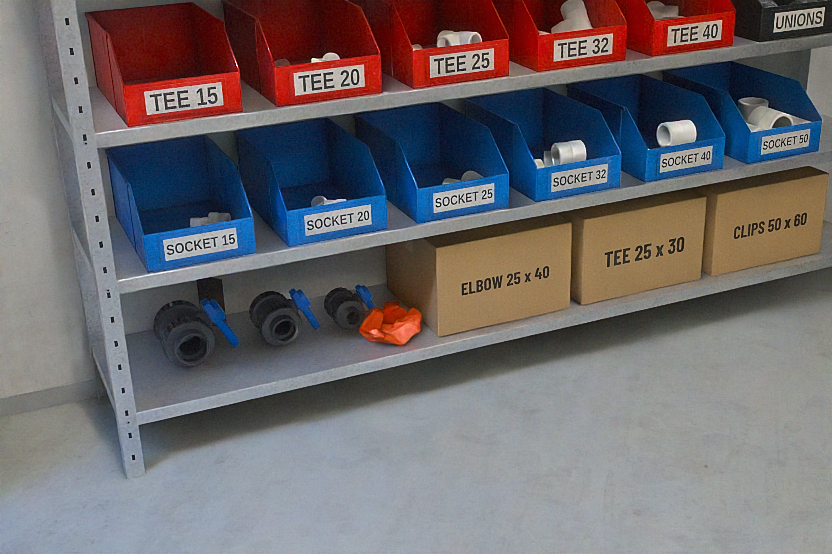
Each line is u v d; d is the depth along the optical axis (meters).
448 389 2.532
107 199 2.401
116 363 2.138
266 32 2.391
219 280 2.483
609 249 2.560
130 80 2.312
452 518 2.084
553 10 2.599
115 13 2.254
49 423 2.445
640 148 2.497
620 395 2.485
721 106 2.645
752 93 2.853
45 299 2.424
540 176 2.388
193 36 2.332
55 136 2.297
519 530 2.045
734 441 2.298
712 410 2.414
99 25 2.097
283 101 2.100
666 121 2.743
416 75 2.190
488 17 2.301
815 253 2.827
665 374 2.567
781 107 2.765
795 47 2.527
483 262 2.434
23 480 2.243
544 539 2.018
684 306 2.896
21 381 2.467
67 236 2.394
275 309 2.407
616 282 2.602
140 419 2.204
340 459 2.280
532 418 2.405
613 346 2.702
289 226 2.195
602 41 2.328
